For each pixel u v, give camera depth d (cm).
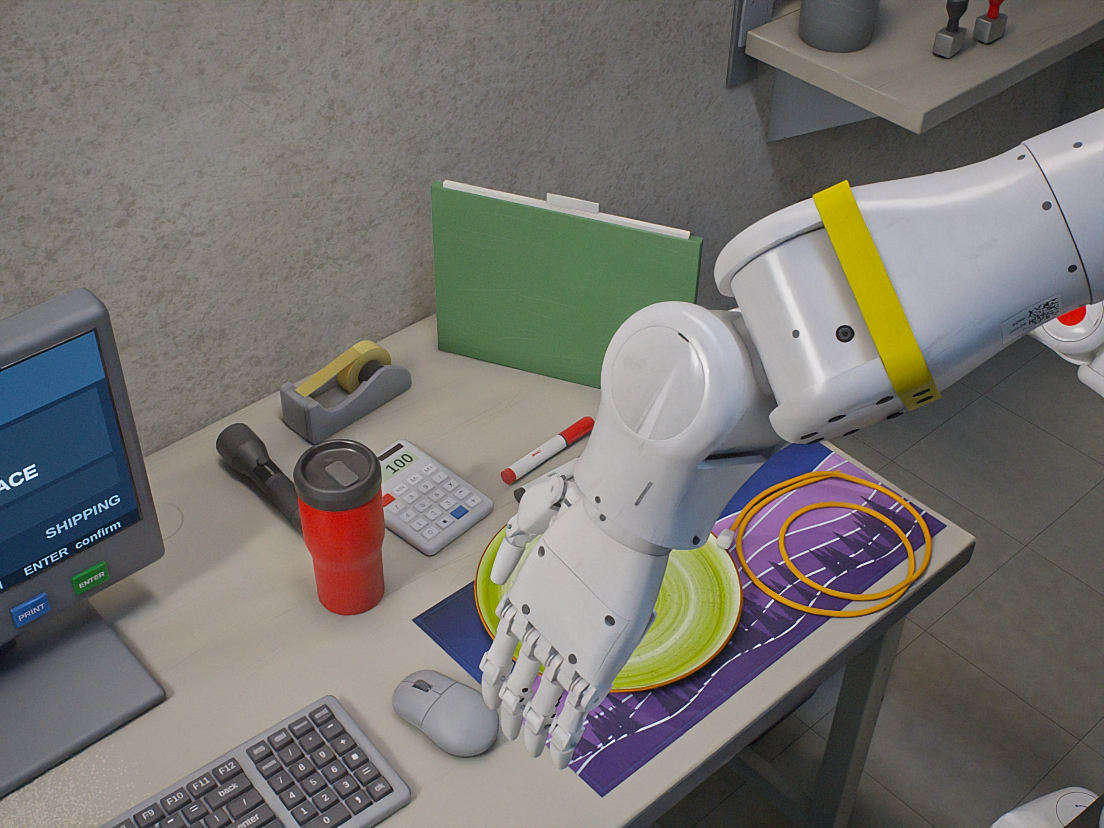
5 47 120.7
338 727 125.3
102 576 128.8
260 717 128.8
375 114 153.9
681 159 197.2
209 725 128.0
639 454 66.3
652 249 150.7
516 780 124.2
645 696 131.4
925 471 266.9
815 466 156.3
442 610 139.1
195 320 151.1
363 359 159.5
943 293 59.7
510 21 160.8
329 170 153.4
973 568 247.7
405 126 157.9
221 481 152.8
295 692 131.1
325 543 130.9
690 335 64.1
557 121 175.1
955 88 179.1
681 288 152.6
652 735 128.1
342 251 161.0
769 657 135.3
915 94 177.5
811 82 185.8
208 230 146.1
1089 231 58.3
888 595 141.3
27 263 133.1
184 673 132.5
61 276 136.5
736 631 137.7
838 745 172.7
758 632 137.7
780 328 62.6
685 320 64.4
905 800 210.7
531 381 167.0
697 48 187.0
